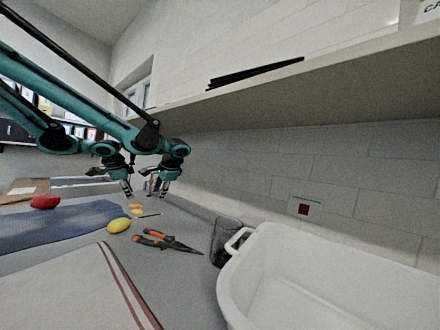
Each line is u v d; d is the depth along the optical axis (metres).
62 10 1.316
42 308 0.218
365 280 0.251
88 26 1.464
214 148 0.599
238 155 0.522
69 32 1.462
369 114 0.272
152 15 1.069
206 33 0.672
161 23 0.969
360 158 0.320
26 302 0.224
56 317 0.208
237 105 0.290
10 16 0.161
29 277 0.264
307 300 0.274
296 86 0.200
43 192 1.039
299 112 0.296
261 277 0.307
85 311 0.219
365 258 0.257
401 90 0.186
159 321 0.219
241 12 0.550
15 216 0.474
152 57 1.061
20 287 0.246
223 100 0.272
